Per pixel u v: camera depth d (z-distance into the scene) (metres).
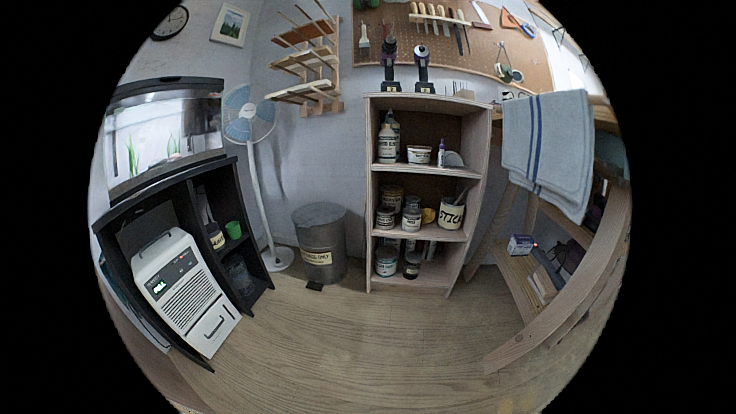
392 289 0.788
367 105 0.469
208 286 0.409
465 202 0.621
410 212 0.623
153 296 0.170
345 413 0.255
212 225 0.484
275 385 0.320
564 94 0.072
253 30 0.550
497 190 0.712
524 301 0.334
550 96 0.109
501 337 0.415
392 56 0.447
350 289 0.820
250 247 0.673
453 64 0.511
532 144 0.201
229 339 0.447
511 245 0.524
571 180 0.107
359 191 0.903
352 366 0.442
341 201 0.950
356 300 0.753
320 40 0.567
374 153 0.604
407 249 0.853
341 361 0.461
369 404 0.291
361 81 0.671
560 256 0.396
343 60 0.635
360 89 0.689
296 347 0.500
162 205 0.388
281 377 0.360
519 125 0.237
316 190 0.959
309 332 0.577
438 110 0.575
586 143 0.061
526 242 0.470
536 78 0.353
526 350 0.197
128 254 0.172
